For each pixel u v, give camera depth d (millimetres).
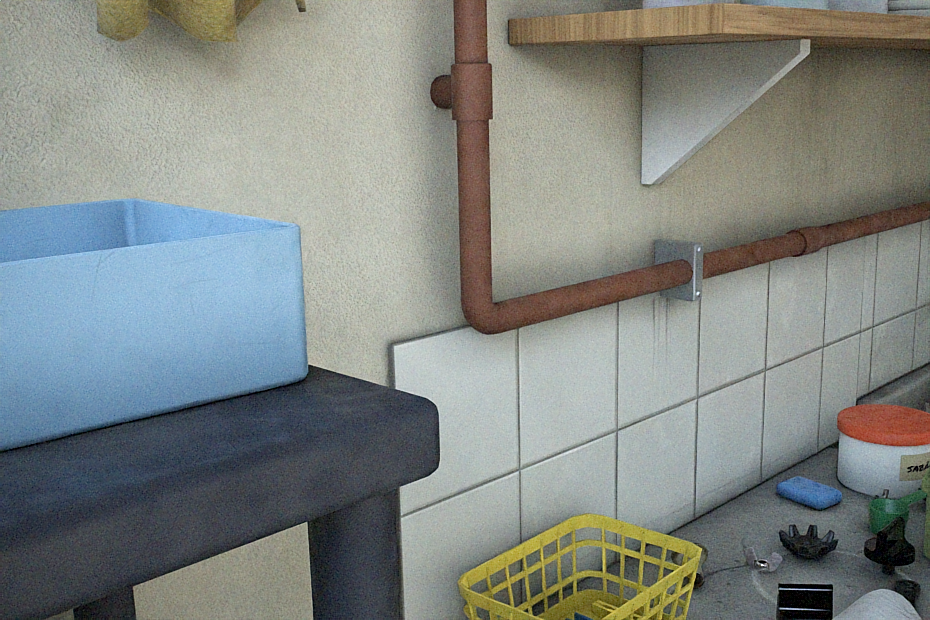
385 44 821
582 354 1038
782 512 1248
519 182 951
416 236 871
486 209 856
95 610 646
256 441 393
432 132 868
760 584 1074
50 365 392
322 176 796
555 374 1012
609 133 1033
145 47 682
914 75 1511
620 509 1121
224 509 371
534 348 985
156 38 686
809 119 1311
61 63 644
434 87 857
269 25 745
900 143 1508
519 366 974
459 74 829
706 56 1000
